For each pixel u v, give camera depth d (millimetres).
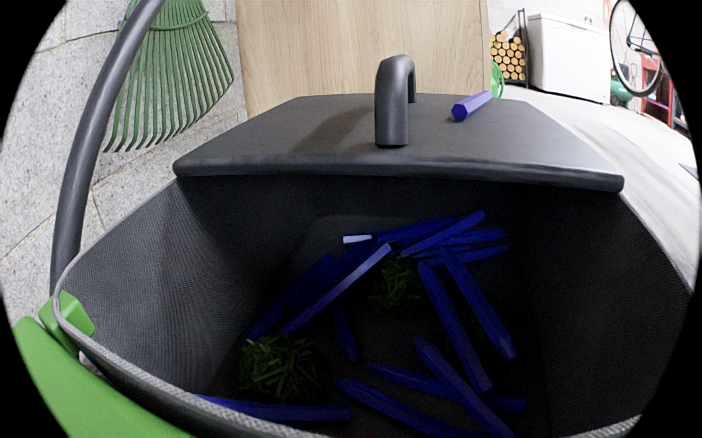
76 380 59
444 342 241
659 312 79
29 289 233
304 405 182
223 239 246
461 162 149
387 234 332
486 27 549
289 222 363
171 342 179
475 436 153
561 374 162
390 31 606
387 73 159
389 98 159
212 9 556
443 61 612
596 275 150
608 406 95
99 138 148
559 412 145
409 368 223
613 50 1298
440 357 197
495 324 184
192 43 445
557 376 167
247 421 57
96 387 61
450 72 620
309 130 214
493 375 204
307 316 253
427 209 401
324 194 420
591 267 158
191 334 200
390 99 159
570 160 144
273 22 643
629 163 922
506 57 2747
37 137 240
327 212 430
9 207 204
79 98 302
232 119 716
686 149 1253
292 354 200
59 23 214
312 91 712
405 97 163
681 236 467
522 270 296
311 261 352
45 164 262
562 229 212
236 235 264
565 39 2194
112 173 396
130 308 150
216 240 237
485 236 313
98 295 127
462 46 585
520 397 170
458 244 337
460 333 200
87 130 138
